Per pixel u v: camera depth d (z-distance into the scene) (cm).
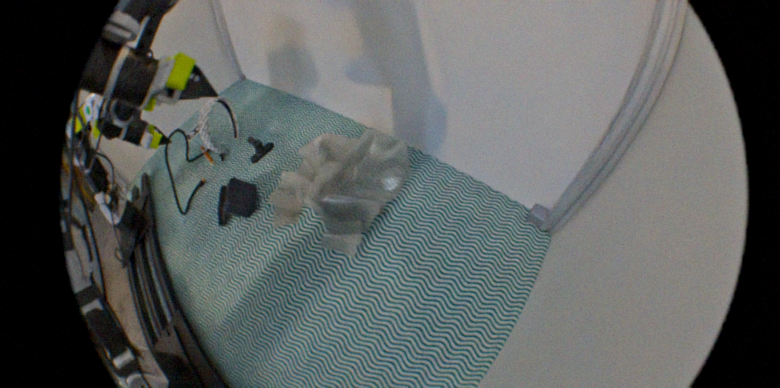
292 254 36.5
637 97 14.1
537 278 32.7
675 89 8.3
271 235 38.4
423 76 35.3
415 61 33.9
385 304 32.2
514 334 26.9
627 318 8.6
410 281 34.2
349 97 50.5
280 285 33.3
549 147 30.0
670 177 9.0
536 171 34.4
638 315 7.6
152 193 44.8
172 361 16.4
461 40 26.8
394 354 27.9
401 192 43.5
